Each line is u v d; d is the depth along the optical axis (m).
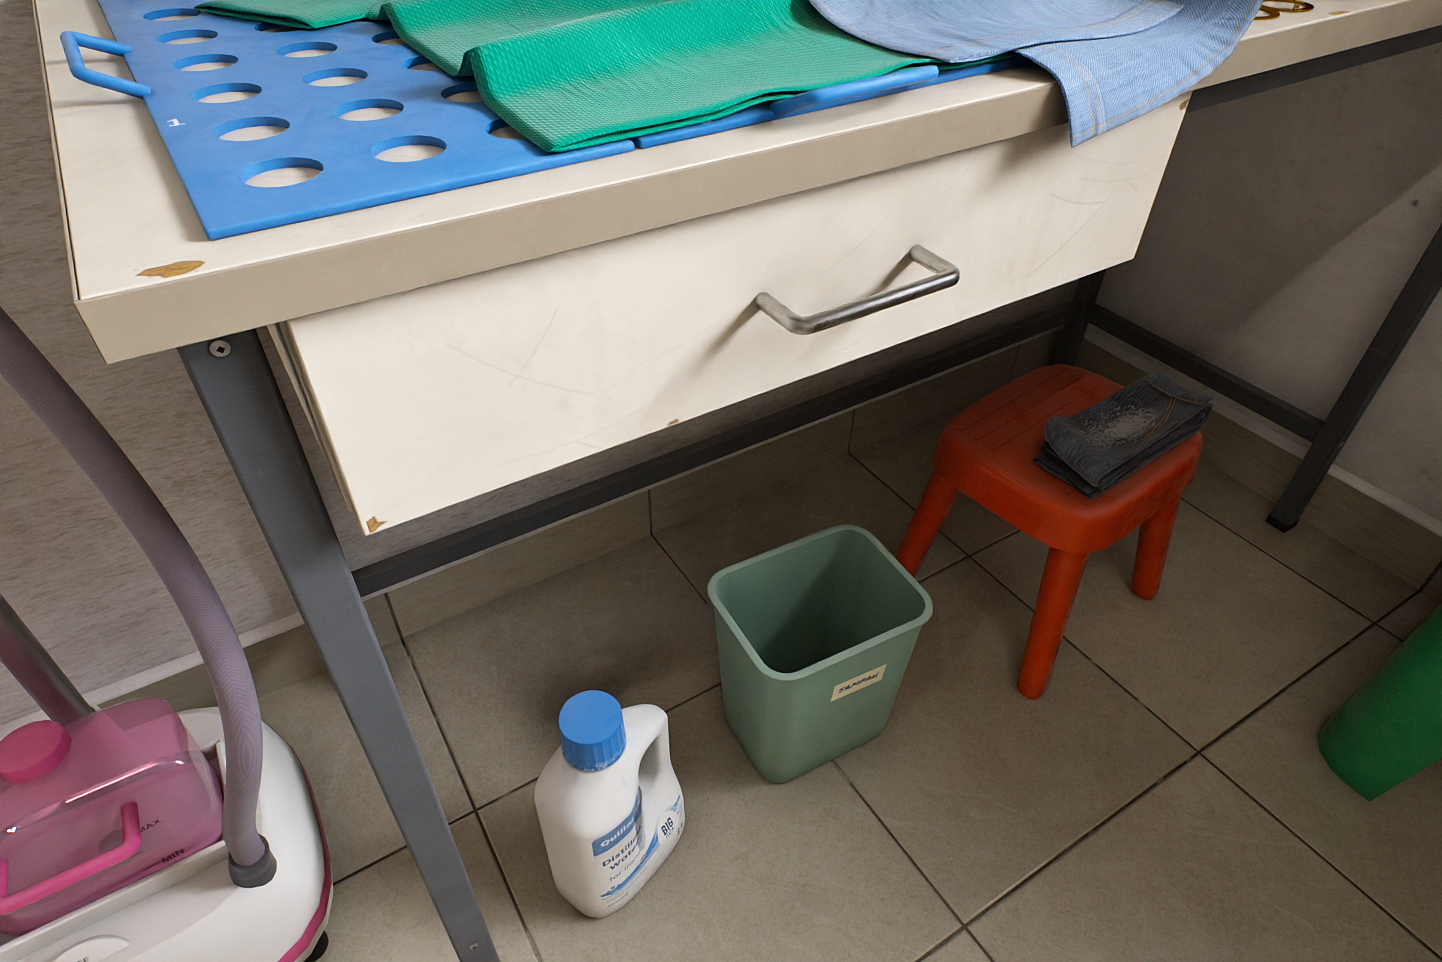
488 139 0.408
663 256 0.428
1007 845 0.999
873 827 1.013
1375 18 0.633
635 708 0.893
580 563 1.331
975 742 1.100
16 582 0.904
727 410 1.329
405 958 0.903
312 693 1.150
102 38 0.500
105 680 1.022
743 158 0.409
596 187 0.379
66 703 0.810
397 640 1.218
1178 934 0.927
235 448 0.388
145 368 0.854
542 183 0.380
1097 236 0.619
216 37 0.535
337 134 0.411
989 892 0.958
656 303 0.442
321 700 1.142
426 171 0.377
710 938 0.919
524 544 1.245
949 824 1.017
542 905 0.944
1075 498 1.005
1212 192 1.373
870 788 1.051
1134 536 1.387
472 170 0.379
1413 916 0.946
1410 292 1.137
